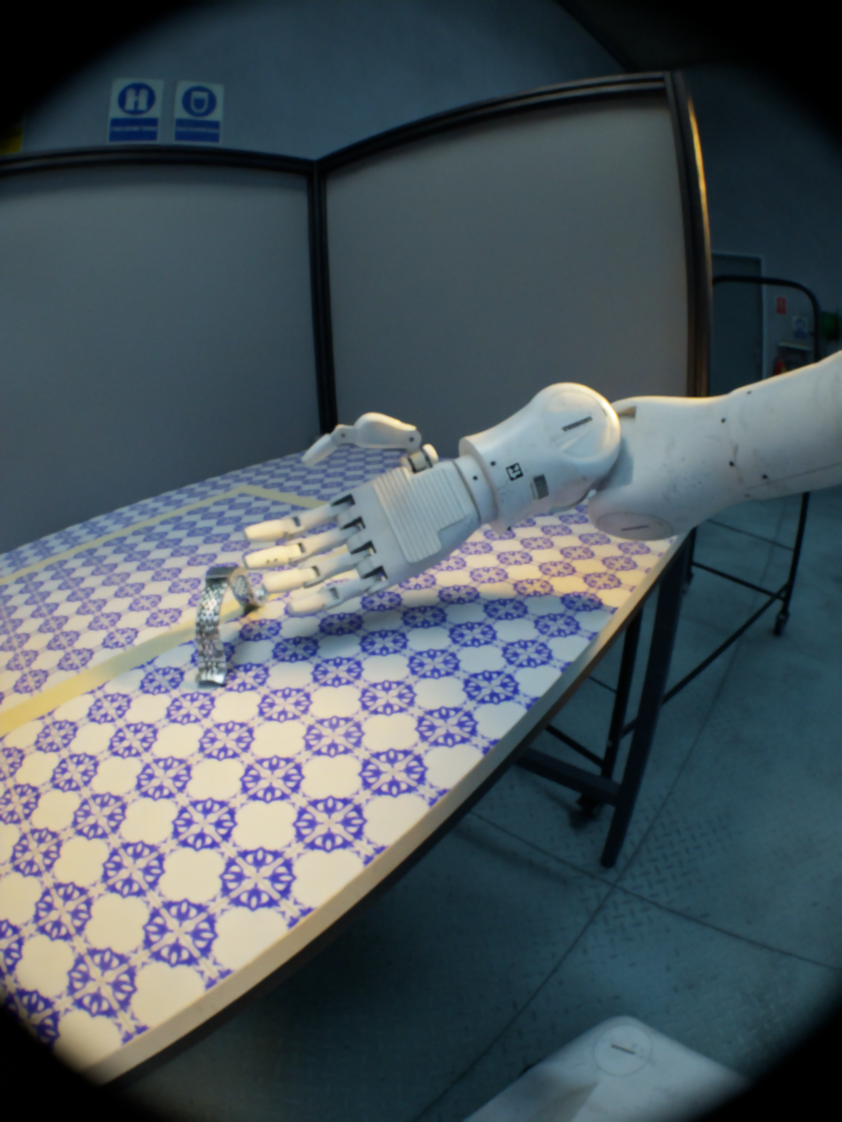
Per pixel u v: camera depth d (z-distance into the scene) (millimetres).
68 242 594
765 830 966
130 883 197
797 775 1094
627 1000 679
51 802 235
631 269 640
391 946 844
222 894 200
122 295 706
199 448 909
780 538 2610
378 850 228
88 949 157
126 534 675
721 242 4072
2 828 208
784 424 273
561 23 2562
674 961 731
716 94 3272
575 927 851
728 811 1048
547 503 419
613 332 695
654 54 3222
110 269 672
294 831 238
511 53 2282
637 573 488
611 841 943
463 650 386
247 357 939
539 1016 682
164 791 257
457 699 334
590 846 1035
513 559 531
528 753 1034
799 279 3664
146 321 757
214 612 355
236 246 845
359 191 877
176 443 869
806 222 3347
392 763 283
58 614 456
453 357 887
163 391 822
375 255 911
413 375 955
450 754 288
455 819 301
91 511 765
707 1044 547
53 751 276
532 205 691
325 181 913
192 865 213
